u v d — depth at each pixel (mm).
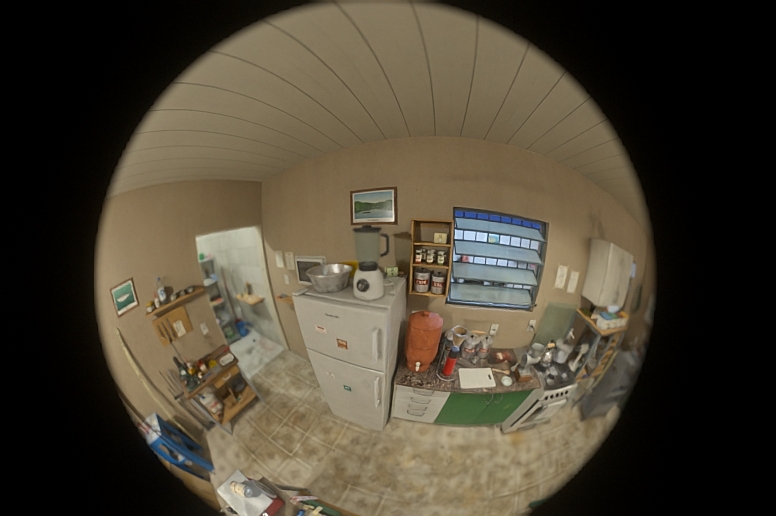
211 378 773
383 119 731
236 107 281
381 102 550
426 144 936
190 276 903
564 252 729
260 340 2544
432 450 912
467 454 753
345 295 905
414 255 1201
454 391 885
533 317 992
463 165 901
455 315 1271
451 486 451
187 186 658
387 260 1340
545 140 381
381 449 993
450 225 1007
